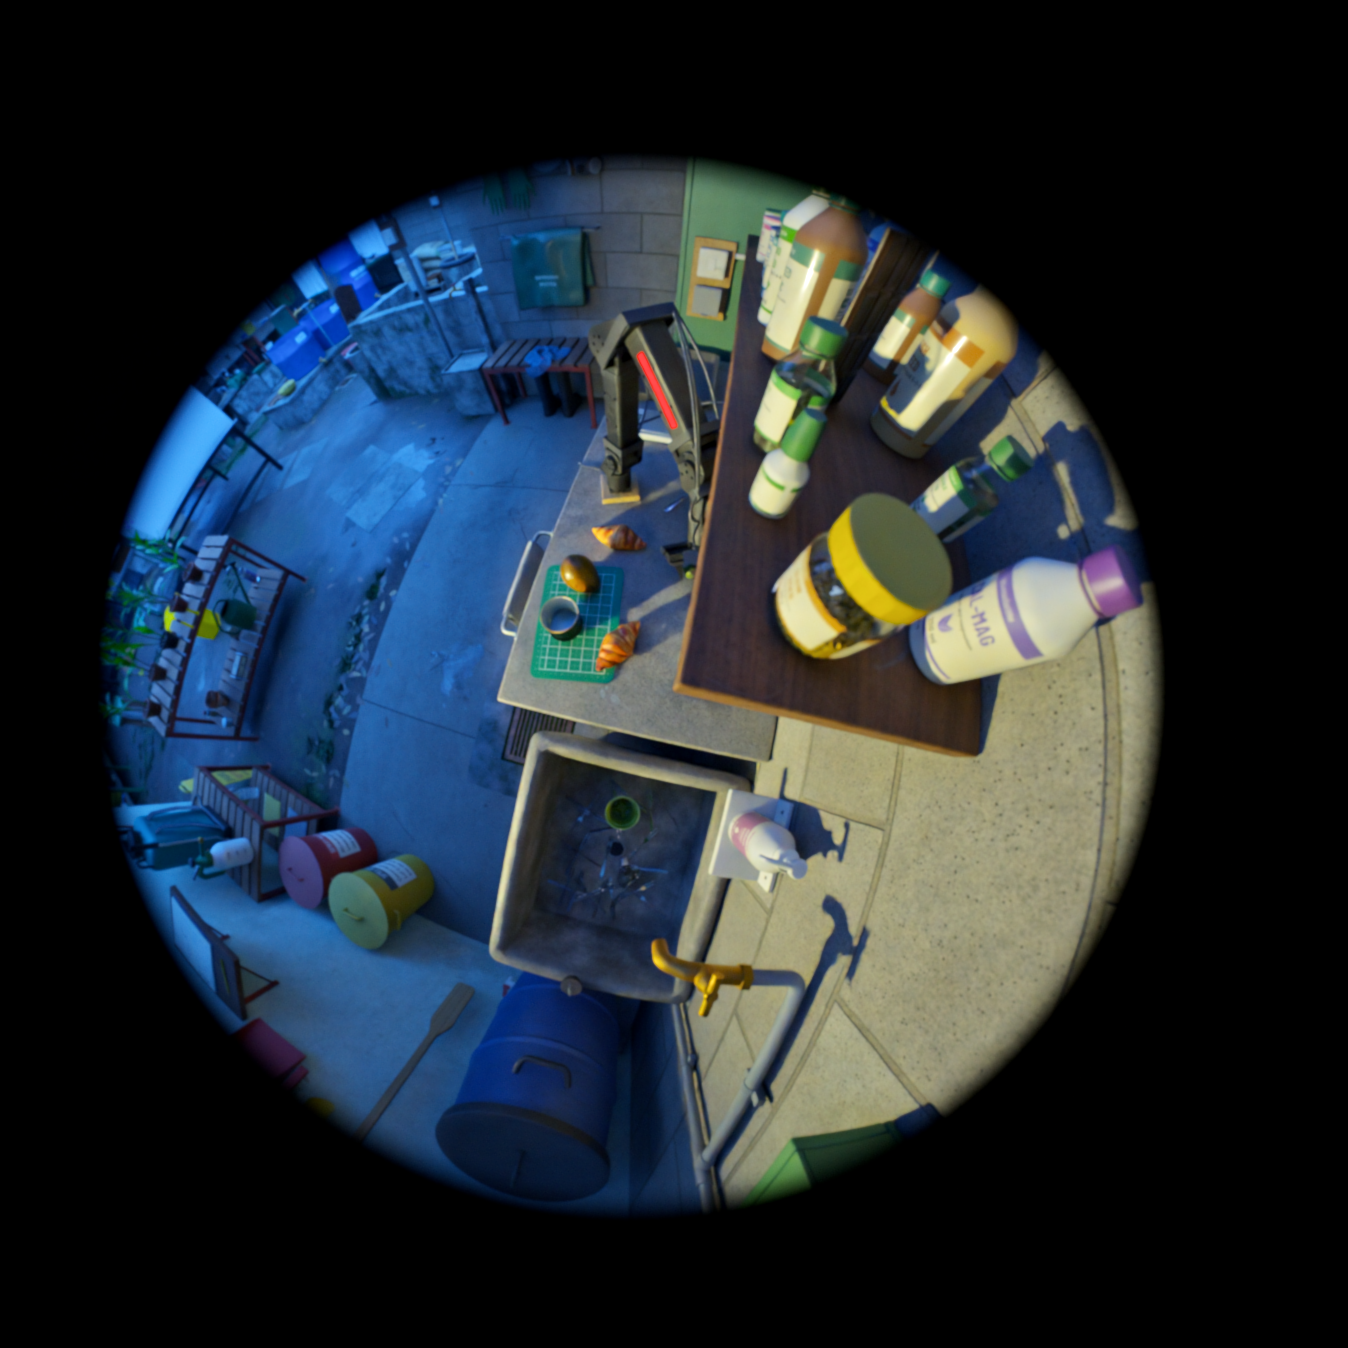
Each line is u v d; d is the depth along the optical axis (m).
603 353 0.341
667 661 0.643
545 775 0.709
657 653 0.646
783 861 0.324
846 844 0.318
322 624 1.607
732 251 0.473
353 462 1.867
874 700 0.185
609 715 0.626
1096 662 0.093
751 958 0.421
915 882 0.203
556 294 1.087
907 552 0.108
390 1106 0.380
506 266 0.956
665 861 0.861
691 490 0.450
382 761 1.454
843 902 0.284
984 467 0.177
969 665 0.146
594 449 0.747
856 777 0.338
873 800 0.296
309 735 1.482
